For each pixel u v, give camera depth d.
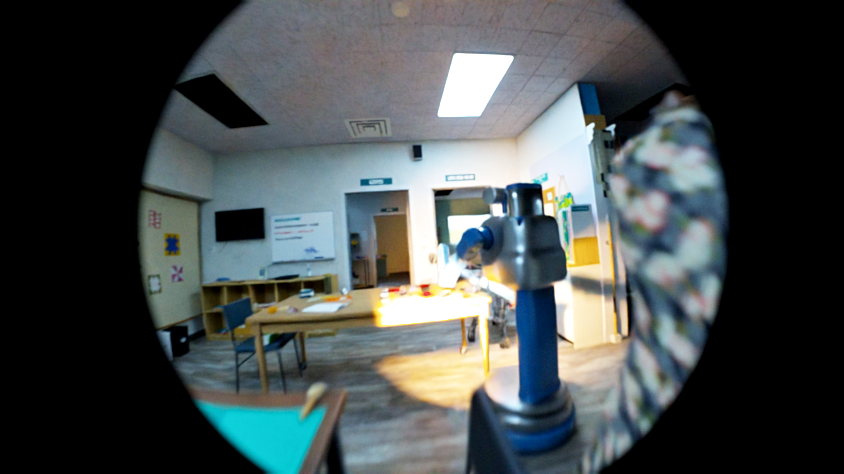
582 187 2.757
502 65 2.352
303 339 2.459
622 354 2.180
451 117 3.405
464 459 1.257
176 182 2.907
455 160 4.151
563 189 3.111
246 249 3.712
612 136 2.564
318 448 0.503
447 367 2.376
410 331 3.465
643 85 2.663
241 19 1.459
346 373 2.359
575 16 1.729
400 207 7.423
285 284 3.658
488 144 4.229
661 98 2.918
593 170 2.592
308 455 0.478
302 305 2.031
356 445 1.403
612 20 1.719
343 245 3.867
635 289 0.499
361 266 7.203
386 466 1.234
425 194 4.064
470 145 4.194
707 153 0.357
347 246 3.885
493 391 1.462
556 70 2.452
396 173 4.034
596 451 0.540
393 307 1.794
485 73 2.471
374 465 1.241
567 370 2.074
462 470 1.180
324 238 3.841
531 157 3.831
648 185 0.447
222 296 3.615
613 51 2.114
